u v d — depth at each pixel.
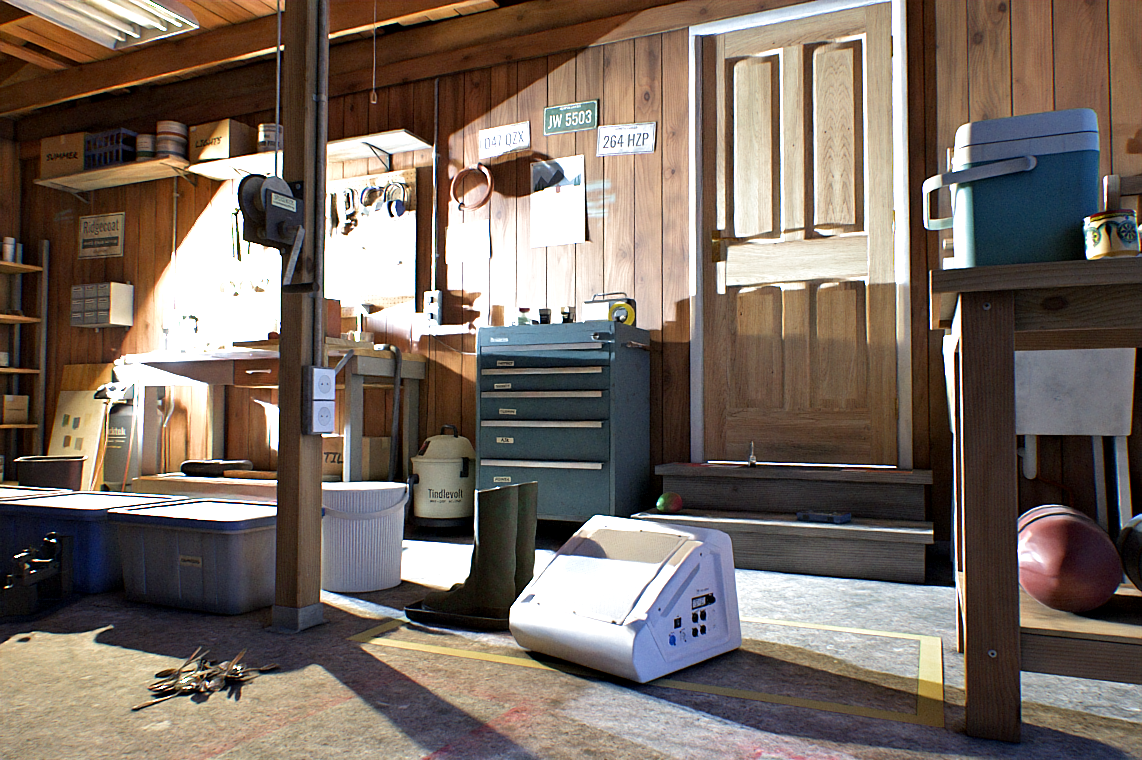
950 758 1.366
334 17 4.156
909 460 3.341
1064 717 1.552
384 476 4.211
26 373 5.659
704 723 1.518
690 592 1.862
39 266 5.652
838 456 3.472
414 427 4.314
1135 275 1.337
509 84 4.210
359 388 3.903
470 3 3.845
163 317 5.206
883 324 3.416
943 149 3.345
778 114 3.642
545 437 3.513
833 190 3.524
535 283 4.104
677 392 3.776
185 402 5.097
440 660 1.900
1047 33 3.203
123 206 5.403
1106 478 3.068
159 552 2.414
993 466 1.457
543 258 4.090
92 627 2.182
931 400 3.329
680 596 1.837
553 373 3.509
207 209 5.079
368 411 4.506
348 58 4.661
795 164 3.592
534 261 4.111
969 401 1.476
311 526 2.198
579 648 1.798
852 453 3.449
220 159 4.694
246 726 1.496
